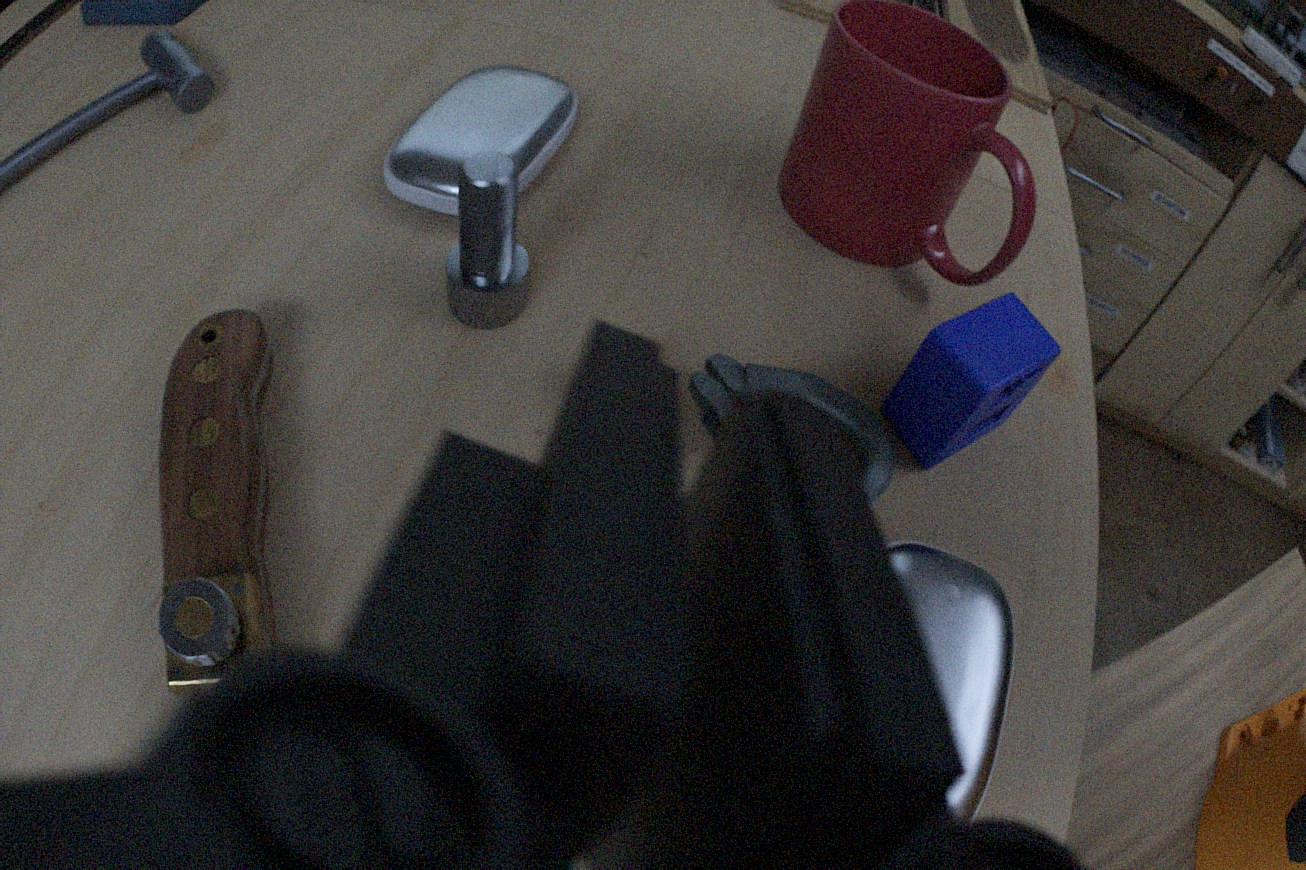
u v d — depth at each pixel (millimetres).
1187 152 1093
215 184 317
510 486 50
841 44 274
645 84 394
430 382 274
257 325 248
